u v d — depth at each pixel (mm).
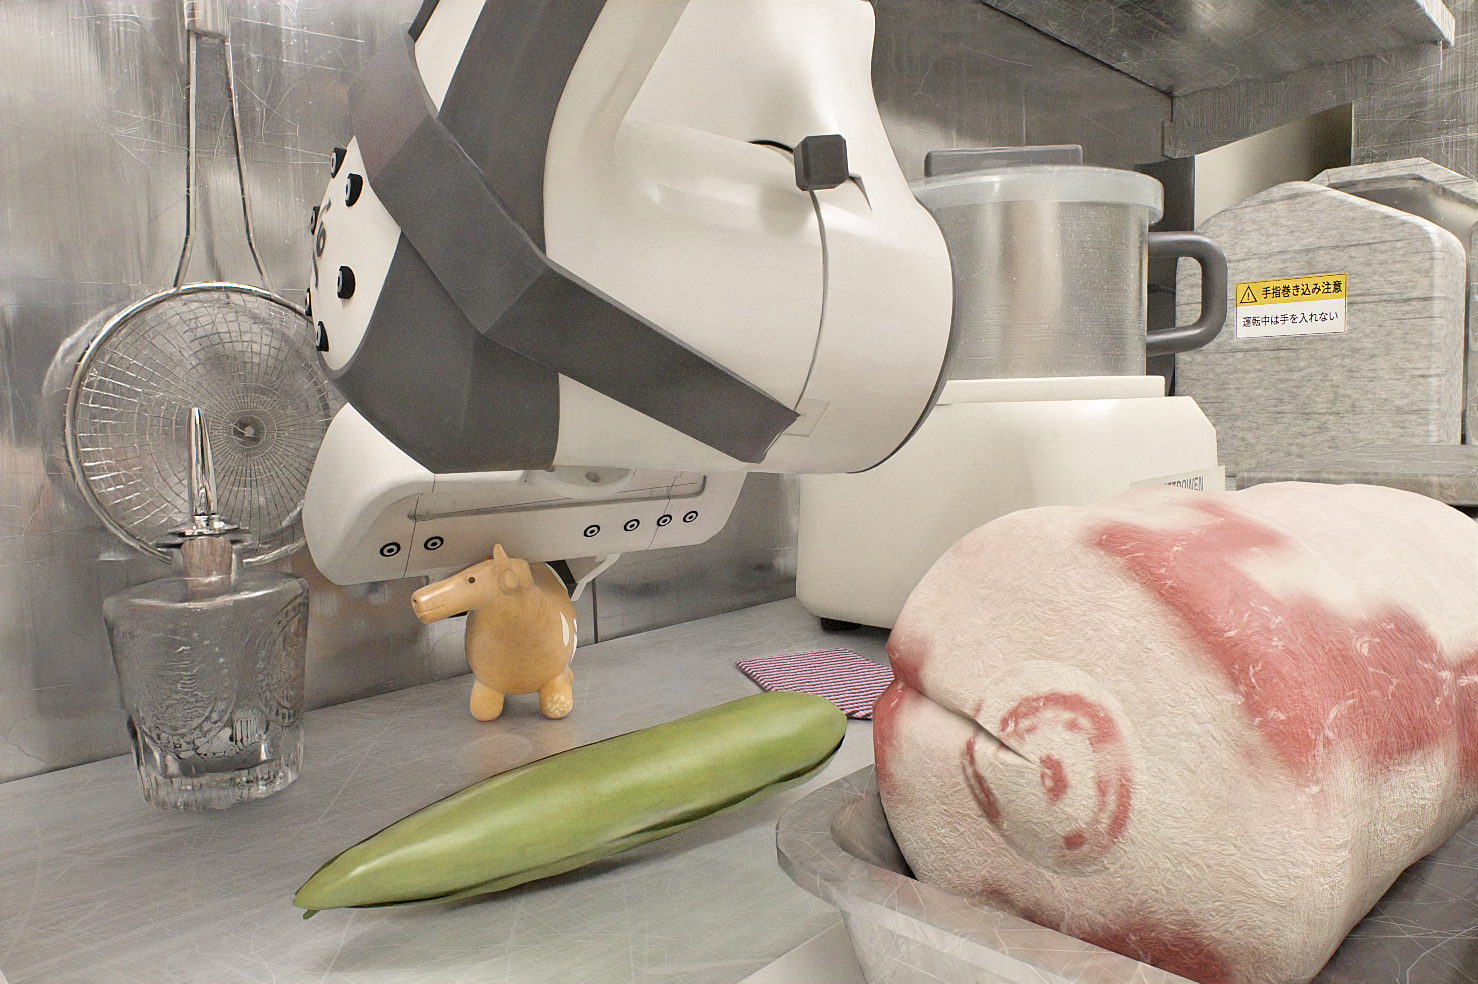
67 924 279
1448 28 1002
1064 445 488
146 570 430
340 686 494
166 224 430
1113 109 1074
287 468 433
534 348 213
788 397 267
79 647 414
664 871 302
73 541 411
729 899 284
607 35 197
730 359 252
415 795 367
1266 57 1045
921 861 197
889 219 279
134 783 386
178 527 361
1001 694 182
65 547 409
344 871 267
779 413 267
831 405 275
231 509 454
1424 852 210
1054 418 497
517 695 492
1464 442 873
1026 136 945
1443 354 726
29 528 400
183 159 434
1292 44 1007
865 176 282
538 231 215
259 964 256
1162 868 161
